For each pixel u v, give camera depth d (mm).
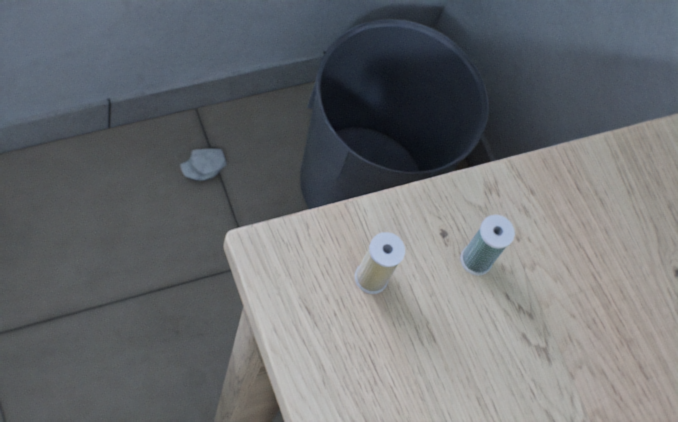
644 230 992
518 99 1681
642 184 1011
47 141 1744
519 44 1639
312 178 1704
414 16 1825
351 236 936
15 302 1634
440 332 915
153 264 1698
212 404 1627
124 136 1776
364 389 884
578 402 912
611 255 975
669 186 1016
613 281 965
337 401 876
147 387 1619
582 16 1470
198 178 1747
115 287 1672
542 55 1587
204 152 1759
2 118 1654
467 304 930
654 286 970
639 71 1383
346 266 924
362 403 879
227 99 1832
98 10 1505
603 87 1465
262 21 1677
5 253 1661
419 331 912
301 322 897
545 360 922
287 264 915
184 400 1621
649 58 1358
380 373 892
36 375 1596
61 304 1646
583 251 971
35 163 1729
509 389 906
